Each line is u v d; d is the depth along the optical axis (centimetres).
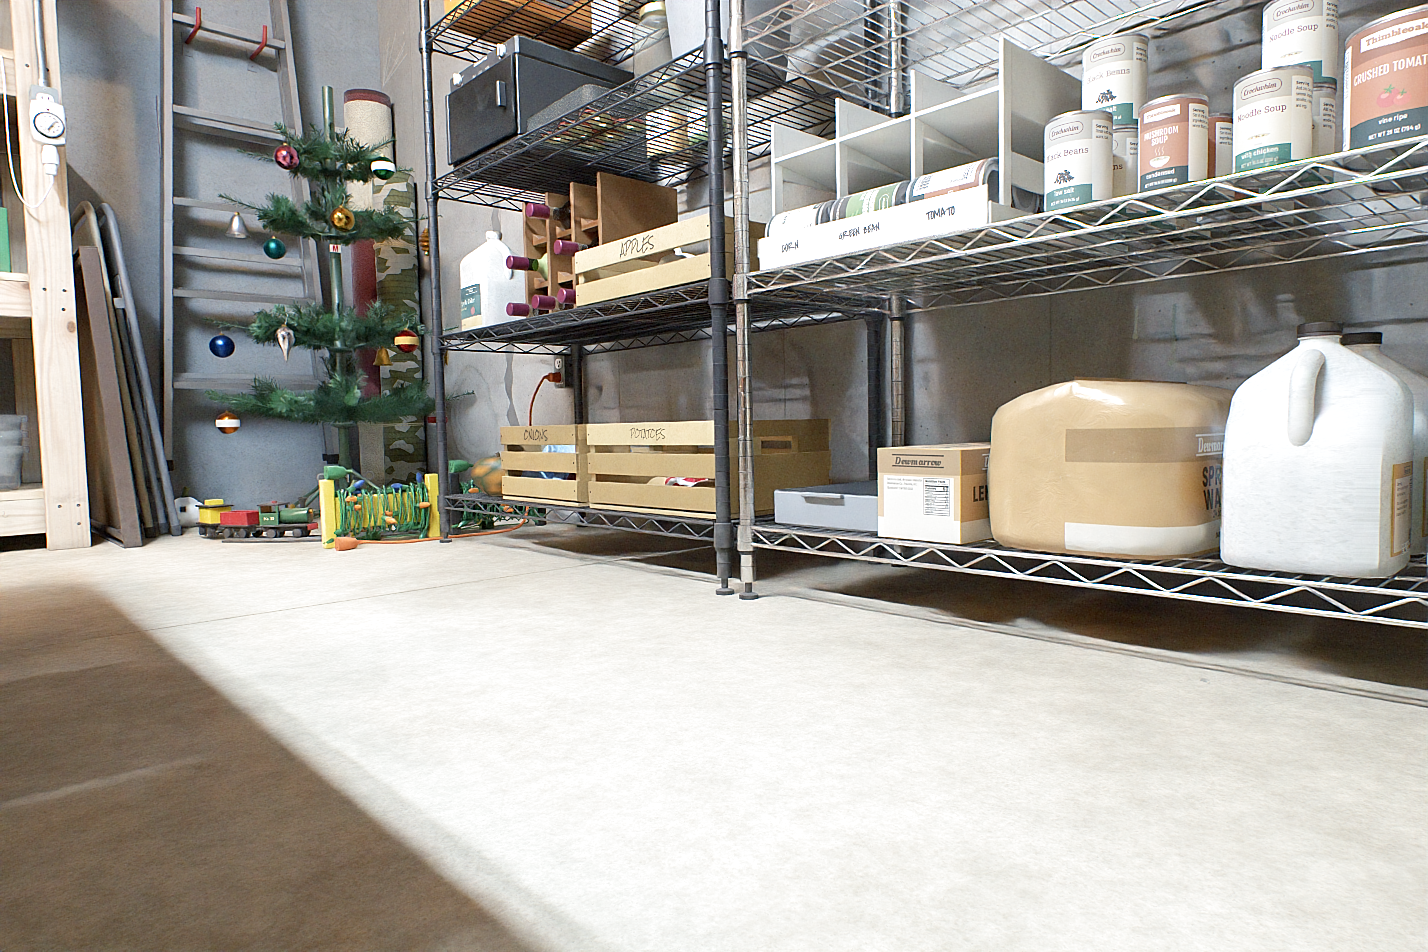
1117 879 52.9
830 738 77.6
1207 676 93.5
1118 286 138.4
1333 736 75.4
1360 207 115.0
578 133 181.9
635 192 193.1
